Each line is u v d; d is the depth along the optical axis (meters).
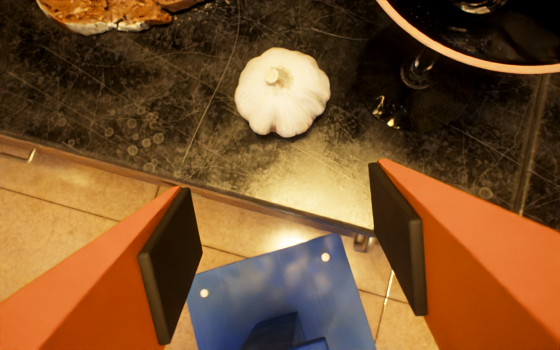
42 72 0.331
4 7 0.341
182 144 0.314
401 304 1.086
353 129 0.307
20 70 0.332
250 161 0.309
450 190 0.069
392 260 0.082
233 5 0.328
